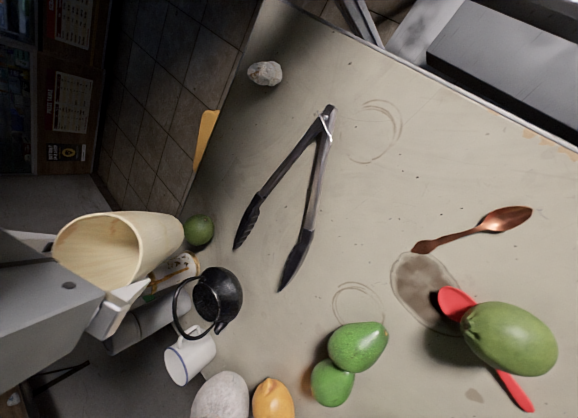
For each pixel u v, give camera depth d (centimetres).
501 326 20.5
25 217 192.9
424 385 29.9
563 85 51.2
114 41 202.1
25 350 11.0
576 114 50.7
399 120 27.3
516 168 22.4
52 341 12.5
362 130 29.7
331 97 31.4
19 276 12.5
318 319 37.6
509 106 61.6
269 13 34.8
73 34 180.2
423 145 26.3
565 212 21.0
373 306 32.2
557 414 23.2
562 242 21.4
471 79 61.5
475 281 25.4
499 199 23.4
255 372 48.3
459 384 27.7
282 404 39.2
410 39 73.6
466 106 23.8
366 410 35.1
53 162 228.9
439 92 24.8
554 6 19.2
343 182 32.1
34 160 217.1
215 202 47.7
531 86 53.8
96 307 14.7
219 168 45.6
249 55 37.9
